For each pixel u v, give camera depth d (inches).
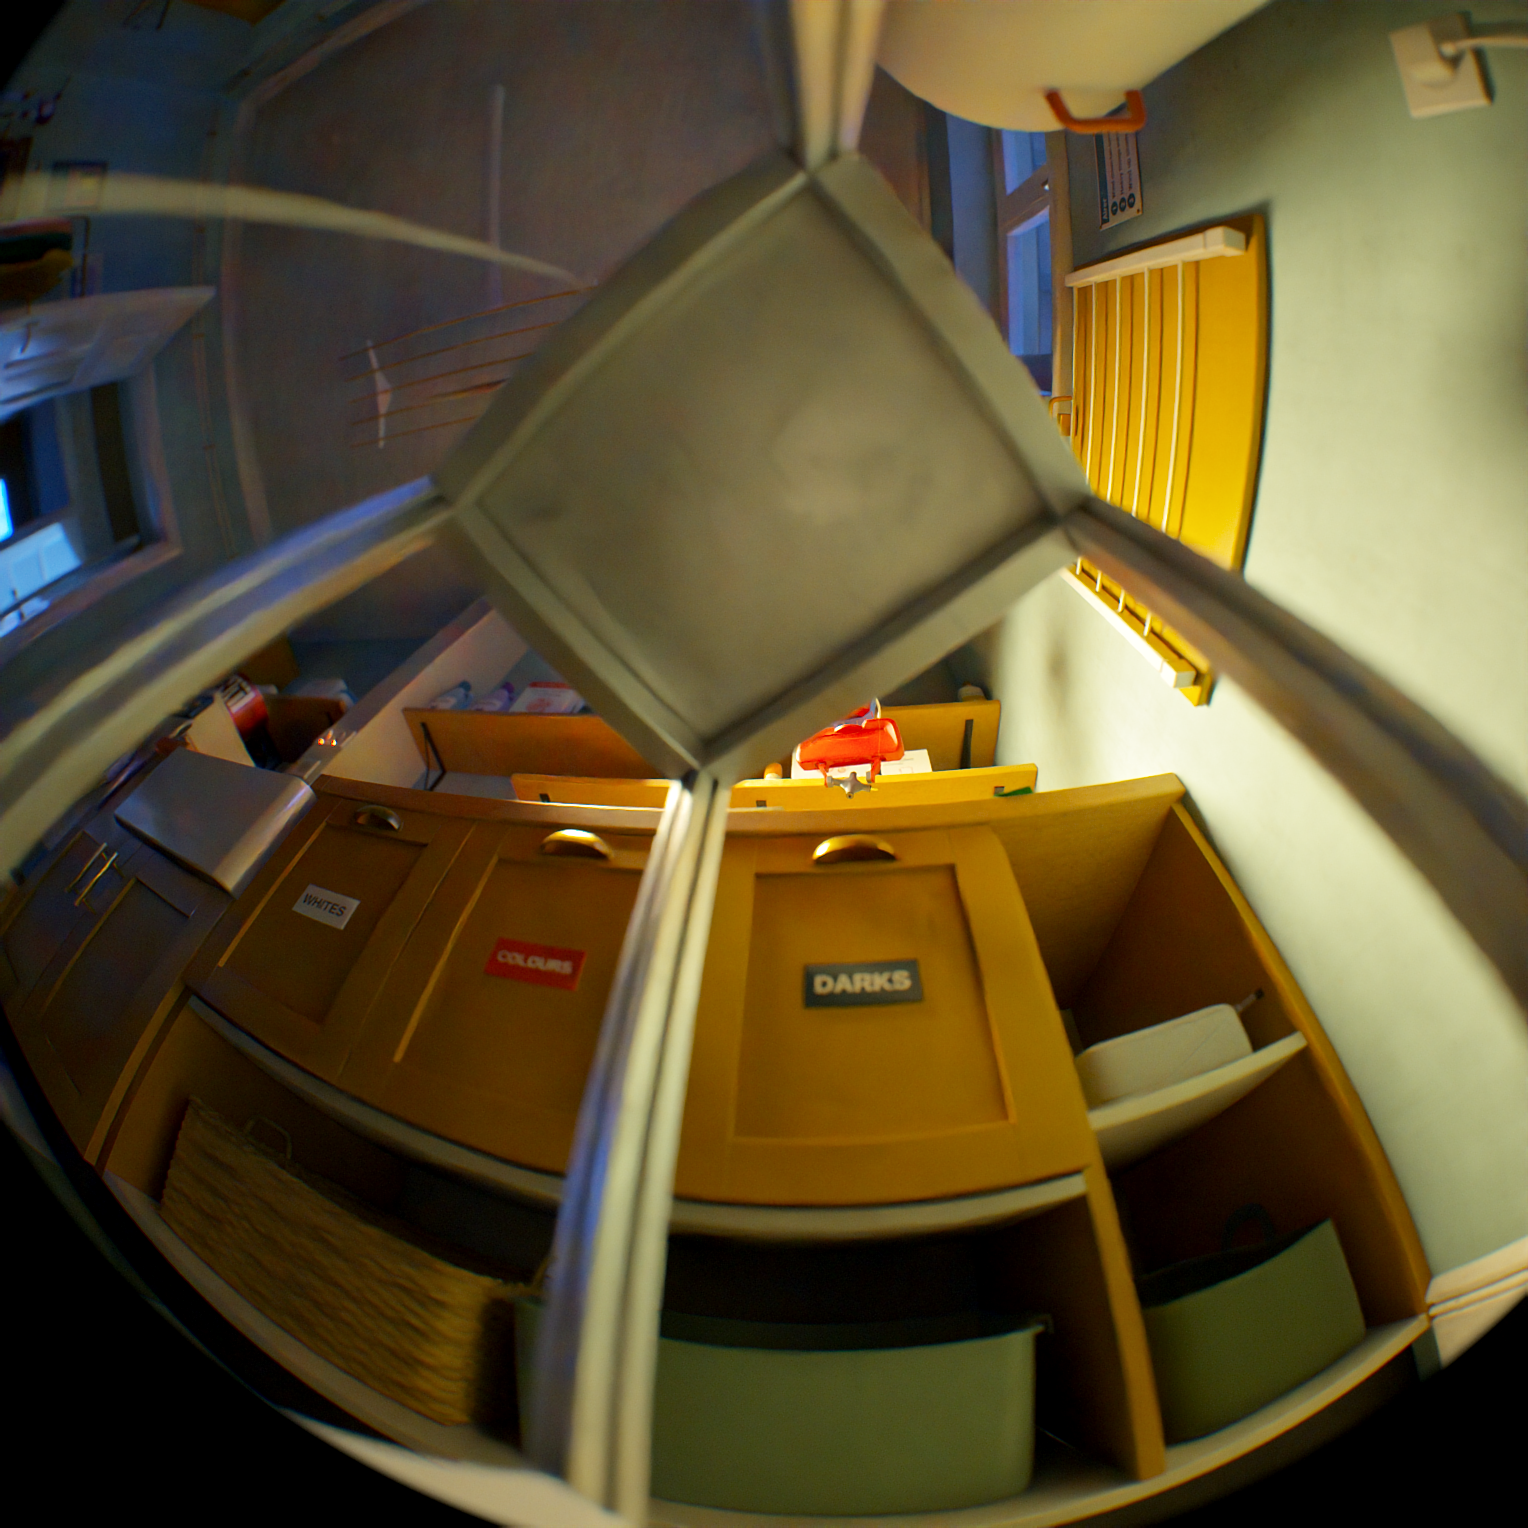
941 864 22.75
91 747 3.15
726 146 72.50
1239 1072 11.88
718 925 19.99
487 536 16.38
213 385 70.73
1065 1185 9.84
